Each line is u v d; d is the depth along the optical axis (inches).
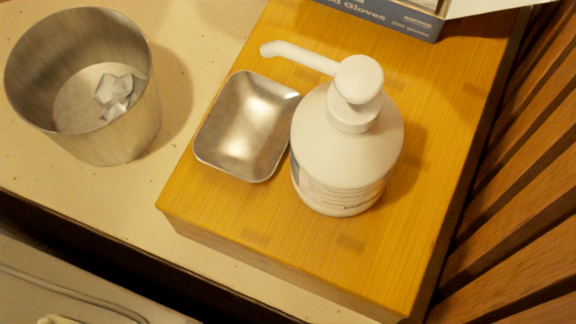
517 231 15.93
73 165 24.30
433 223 21.46
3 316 20.68
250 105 22.27
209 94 26.03
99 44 23.87
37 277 21.12
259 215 20.90
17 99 21.21
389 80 23.31
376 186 18.91
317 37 23.64
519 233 15.99
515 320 11.94
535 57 23.69
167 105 25.64
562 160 14.02
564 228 11.98
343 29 23.89
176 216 20.67
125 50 24.06
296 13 23.92
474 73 23.82
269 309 24.67
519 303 13.58
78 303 21.09
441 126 22.85
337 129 17.08
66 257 47.26
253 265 23.21
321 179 18.02
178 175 21.09
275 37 23.44
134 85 23.56
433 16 22.58
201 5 27.54
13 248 21.50
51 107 23.85
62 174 24.13
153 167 24.63
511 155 21.76
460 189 25.72
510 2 20.89
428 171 22.15
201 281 25.35
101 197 23.97
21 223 35.61
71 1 26.90
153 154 24.82
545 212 14.26
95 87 24.44
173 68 26.28
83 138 20.92
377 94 15.56
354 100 15.40
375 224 21.22
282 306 23.24
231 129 21.86
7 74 20.92
